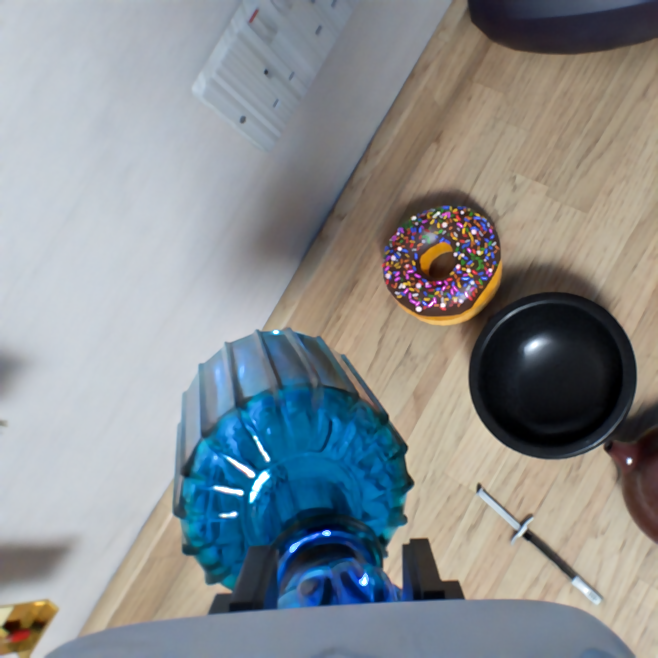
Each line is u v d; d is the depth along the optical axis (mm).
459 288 658
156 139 512
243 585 187
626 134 697
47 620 536
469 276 659
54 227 479
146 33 474
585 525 627
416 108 710
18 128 435
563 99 724
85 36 444
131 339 572
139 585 682
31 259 476
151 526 677
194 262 589
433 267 722
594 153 702
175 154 530
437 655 126
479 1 664
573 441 602
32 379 516
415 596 184
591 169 699
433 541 660
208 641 132
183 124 525
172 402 640
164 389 625
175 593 721
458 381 688
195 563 722
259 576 192
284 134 610
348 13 594
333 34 590
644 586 604
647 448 581
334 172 684
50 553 604
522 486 649
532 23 653
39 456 551
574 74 727
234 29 515
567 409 633
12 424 520
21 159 444
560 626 138
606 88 714
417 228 684
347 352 728
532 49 682
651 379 639
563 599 619
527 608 144
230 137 564
